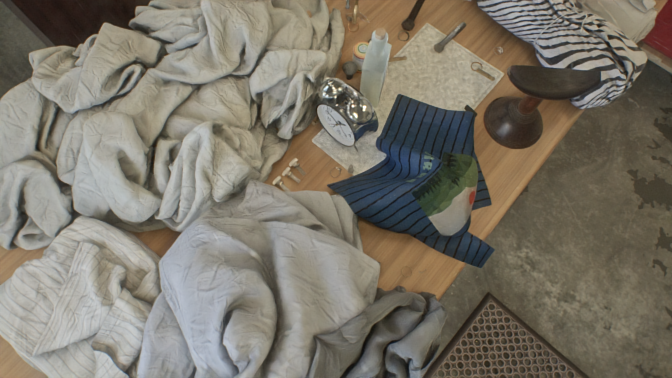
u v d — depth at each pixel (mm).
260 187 703
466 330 1434
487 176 811
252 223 659
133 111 722
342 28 875
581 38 788
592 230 1563
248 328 530
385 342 621
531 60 901
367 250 763
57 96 731
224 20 765
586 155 1664
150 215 717
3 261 755
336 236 676
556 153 1667
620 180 1629
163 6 857
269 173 812
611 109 1734
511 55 905
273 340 580
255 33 772
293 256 613
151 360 593
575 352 1421
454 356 1416
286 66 752
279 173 812
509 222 1572
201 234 631
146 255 684
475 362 1410
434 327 601
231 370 549
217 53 752
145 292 657
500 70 892
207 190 683
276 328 589
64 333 639
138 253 681
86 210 732
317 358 552
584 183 1625
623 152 1669
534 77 711
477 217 784
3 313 632
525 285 1495
